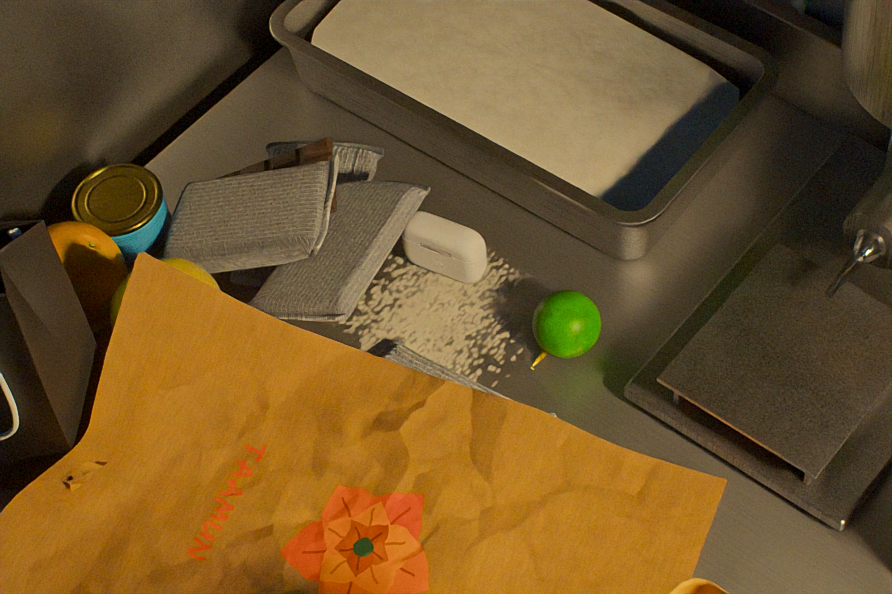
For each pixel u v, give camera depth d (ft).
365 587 3.520
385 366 3.765
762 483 3.604
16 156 3.962
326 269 3.818
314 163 3.965
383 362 3.771
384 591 3.511
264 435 3.742
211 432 3.746
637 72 4.114
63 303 3.412
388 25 4.265
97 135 4.161
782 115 4.206
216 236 3.947
